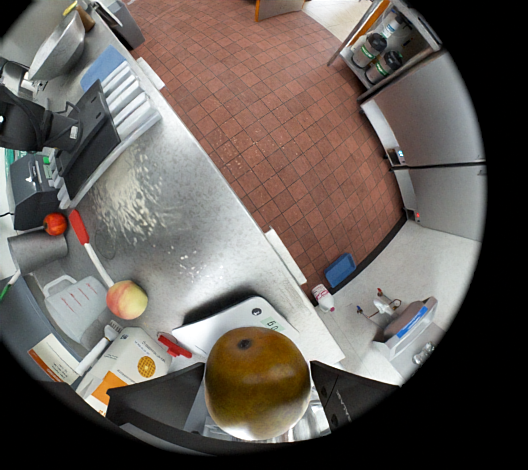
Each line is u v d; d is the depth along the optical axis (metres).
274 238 0.296
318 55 0.923
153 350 0.224
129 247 0.233
